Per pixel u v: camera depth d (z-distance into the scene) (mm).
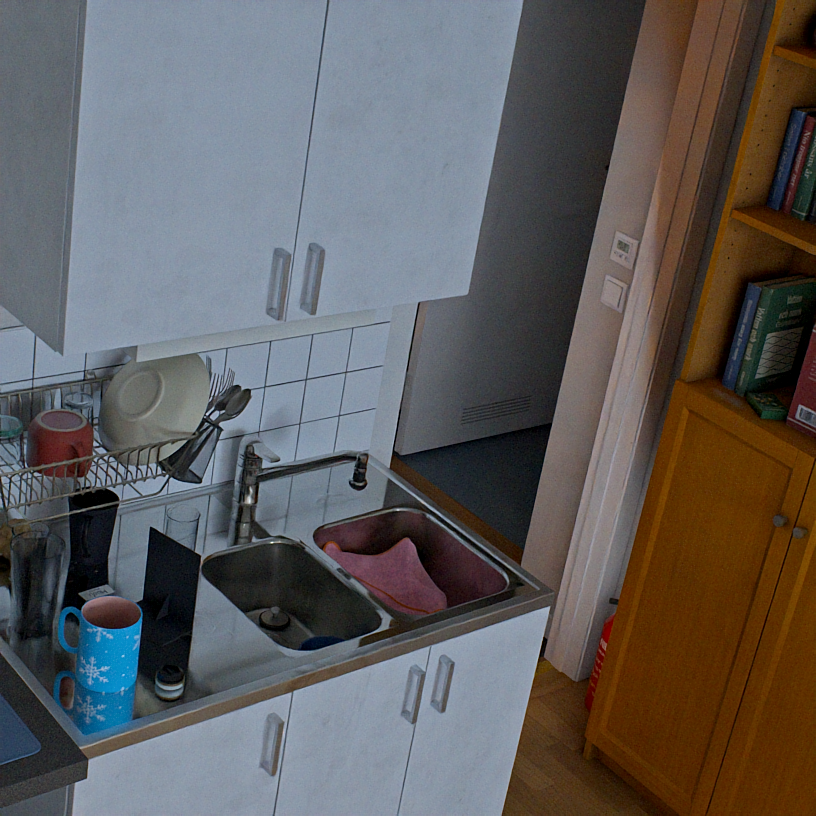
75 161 2157
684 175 3655
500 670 2923
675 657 3625
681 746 3656
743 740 3493
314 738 2658
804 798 3391
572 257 5350
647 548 3631
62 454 2573
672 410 3499
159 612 2634
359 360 3173
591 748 3925
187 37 2181
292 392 3094
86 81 2112
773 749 3437
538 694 4160
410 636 2709
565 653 4243
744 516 3395
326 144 2422
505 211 5049
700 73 3561
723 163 3648
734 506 3412
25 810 2503
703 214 3686
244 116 2301
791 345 3492
